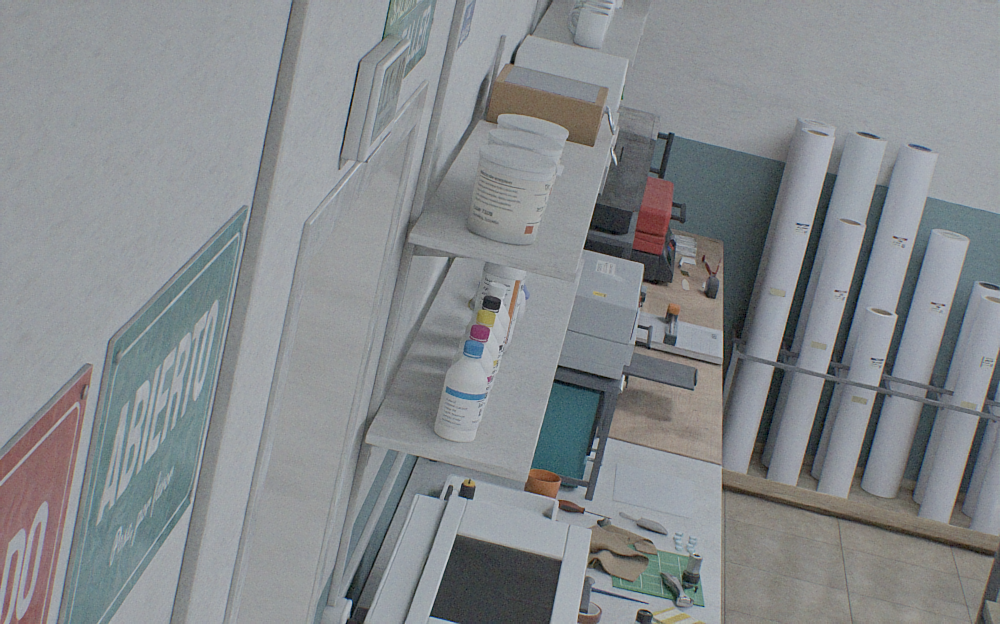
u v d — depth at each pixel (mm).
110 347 1656
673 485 6059
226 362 2208
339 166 2769
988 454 8971
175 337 1896
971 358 8682
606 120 5207
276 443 3714
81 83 1393
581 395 5774
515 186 3845
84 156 1446
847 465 8820
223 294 2092
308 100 2378
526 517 4747
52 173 1375
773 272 8666
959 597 8284
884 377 8877
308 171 2508
